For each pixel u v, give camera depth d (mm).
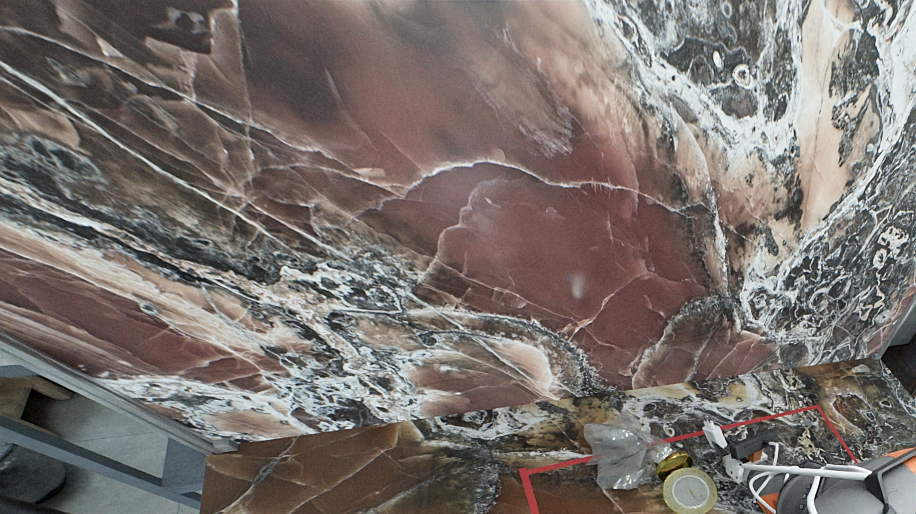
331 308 532
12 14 289
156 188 383
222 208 414
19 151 335
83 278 410
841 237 852
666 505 807
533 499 726
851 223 832
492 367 723
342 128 406
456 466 716
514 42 411
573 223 582
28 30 296
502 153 480
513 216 540
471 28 390
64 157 347
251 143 387
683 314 829
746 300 879
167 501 1203
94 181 364
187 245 424
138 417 523
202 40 331
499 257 575
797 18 502
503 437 777
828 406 1161
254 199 419
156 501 1195
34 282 397
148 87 338
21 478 1030
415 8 366
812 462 664
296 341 545
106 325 447
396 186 461
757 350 1054
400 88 401
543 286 641
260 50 347
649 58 469
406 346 620
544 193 534
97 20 305
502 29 400
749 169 636
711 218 677
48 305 414
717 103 539
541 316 683
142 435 1276
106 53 317
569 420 848
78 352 454
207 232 423
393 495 656
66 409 1252
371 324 571
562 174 526
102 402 491
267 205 426
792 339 1086
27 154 338
